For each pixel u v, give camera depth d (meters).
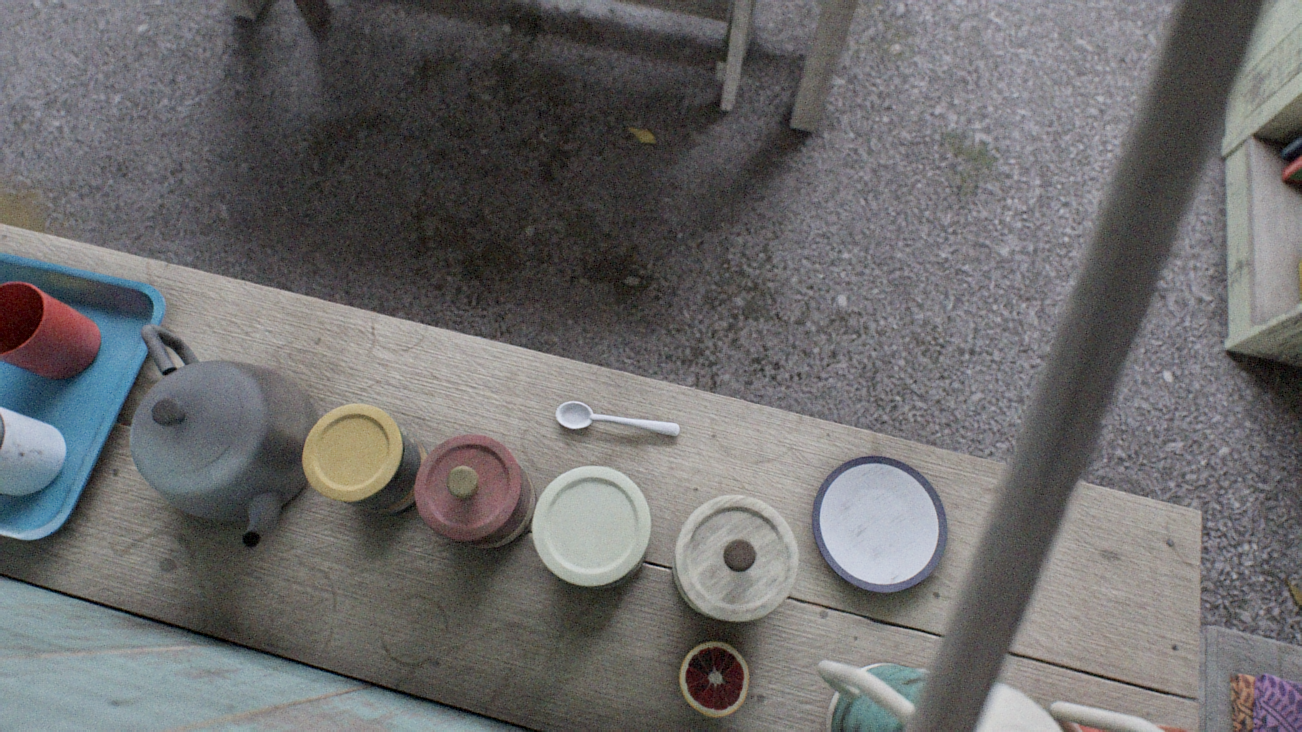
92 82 1.887
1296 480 1.543
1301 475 1.546
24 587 0.754
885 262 1.712
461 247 1.726
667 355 1.637
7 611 0.624
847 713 0.666
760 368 1.627
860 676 0.545
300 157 1.809
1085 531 0.788
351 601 0.766
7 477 0.748
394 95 1.869
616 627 0.757
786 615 0.760
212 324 0.868
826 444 0.820
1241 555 1.492
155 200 1.771
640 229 1.740
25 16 1.961
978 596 0.266
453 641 0.753
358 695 0.680
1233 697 0.957
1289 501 1.528
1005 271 1.704
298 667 0.731
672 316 1.668
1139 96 1.868
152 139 1.829
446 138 1.826
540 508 0.669
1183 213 0.222
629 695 0.736
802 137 1.825
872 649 0.749
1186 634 0.753
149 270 0.891
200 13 1.961
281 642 0.752
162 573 0.775
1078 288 0.239
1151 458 1.559
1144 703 0.732
